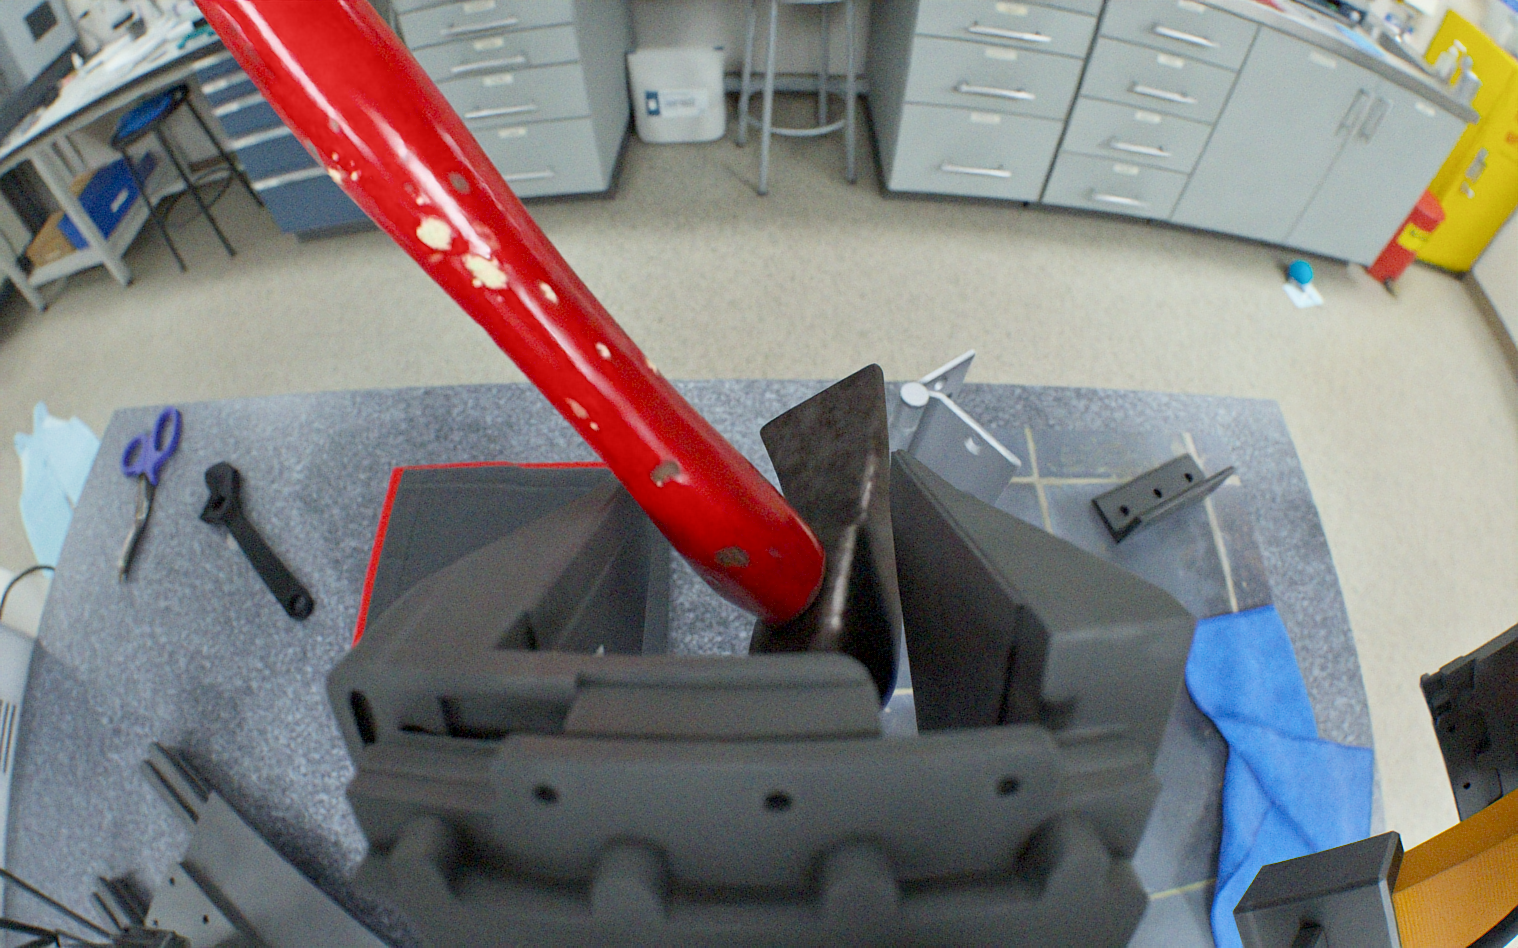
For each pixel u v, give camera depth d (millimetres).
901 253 1845
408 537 442
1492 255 1845
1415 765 1114
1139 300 1801
